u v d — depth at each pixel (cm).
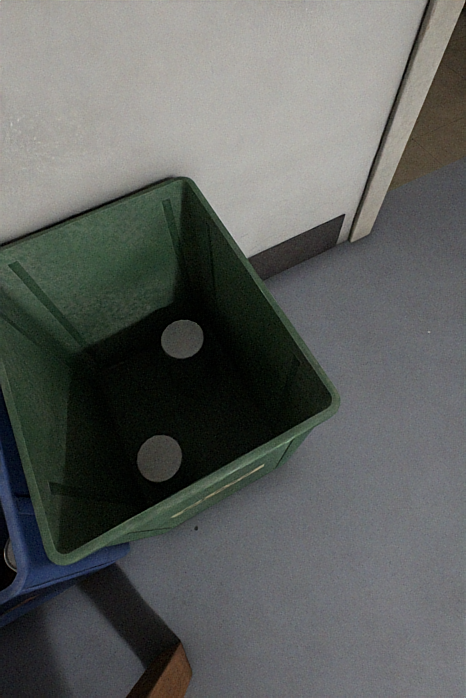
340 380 74.3
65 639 58.0
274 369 50.0
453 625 57.0
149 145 46.3
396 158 70.5
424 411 71.1
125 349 74.3
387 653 55.9
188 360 59.5
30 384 42.6
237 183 58.3
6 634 58.6
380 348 76.9
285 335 40.2
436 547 61.5
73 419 50.9
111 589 60.6
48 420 42.6
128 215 49.6
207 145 50.3
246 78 45.4
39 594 44.7
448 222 90.4
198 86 43.4
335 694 54.1
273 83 47.6
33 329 53.0
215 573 61.0
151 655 56.8
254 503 65.3
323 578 60.2
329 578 60.2
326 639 56.8
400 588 59.2
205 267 60.9
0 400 41.4
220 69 43.0
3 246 45.3
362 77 53.5
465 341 76.9
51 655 57.2
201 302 73.9
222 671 55.7
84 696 55.0
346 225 84.0
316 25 44.3
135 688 44.4
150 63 39.1
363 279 84.3
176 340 59.8
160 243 56.3
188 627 58.1
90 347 68.2
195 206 50.4
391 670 55.0
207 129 48.4
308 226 77.1
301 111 53.2
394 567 60.5
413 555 61.1
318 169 64.6
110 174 46.9
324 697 54.0
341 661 55.7
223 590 60.0
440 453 67.7
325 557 61.4
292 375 43.9
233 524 64.0
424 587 59.2
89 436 54.0
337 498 65.2
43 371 48.7
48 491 34.7
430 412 71.0
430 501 64.4
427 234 89.1
